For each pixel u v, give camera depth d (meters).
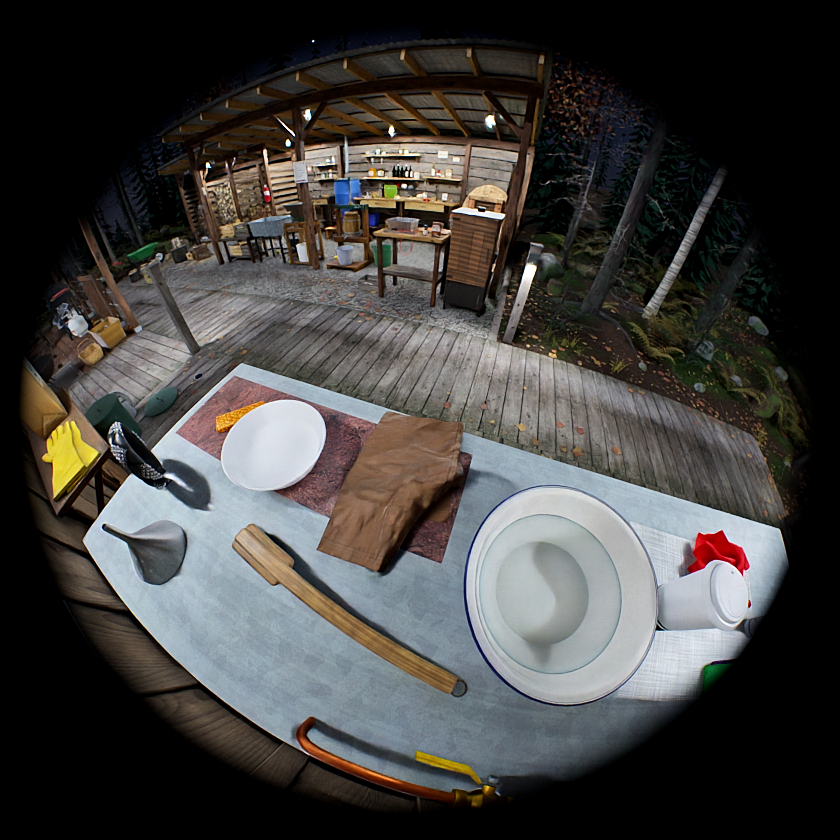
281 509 0.410
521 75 1.400
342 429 0.529
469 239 2.212
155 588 0.289
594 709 0.220
